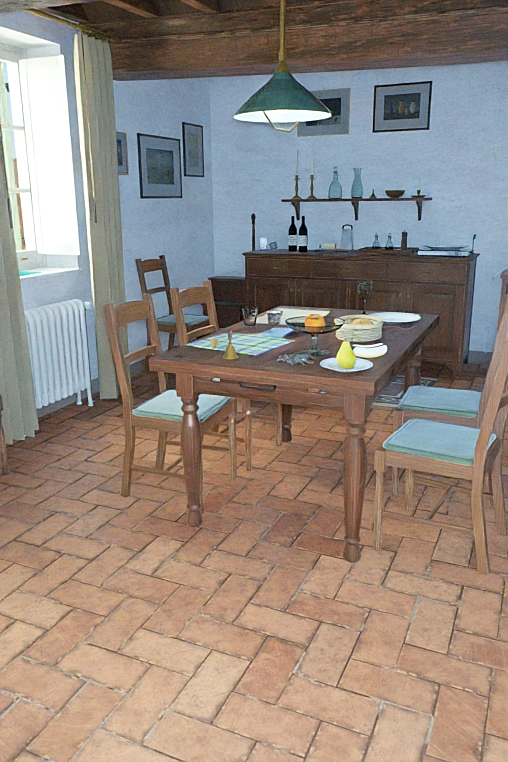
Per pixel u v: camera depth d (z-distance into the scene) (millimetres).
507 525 2795
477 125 5019
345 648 2046
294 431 3948
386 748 1673
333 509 2956
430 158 5221
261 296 5632
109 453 3643
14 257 3587
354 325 2769
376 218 5520
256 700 1839
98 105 4042
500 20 3285
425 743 1689
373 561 2531
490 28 3313
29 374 3784
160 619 2198
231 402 3129
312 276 5389
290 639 2091
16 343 3630
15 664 1994
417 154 5254
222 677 1929
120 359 2899
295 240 5600
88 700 1847
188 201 5709
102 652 2042
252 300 5676
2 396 3585
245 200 5975
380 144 5354
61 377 4218
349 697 1845
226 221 6108
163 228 5387
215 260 6259
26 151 4277
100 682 1915
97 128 4020
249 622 2177
